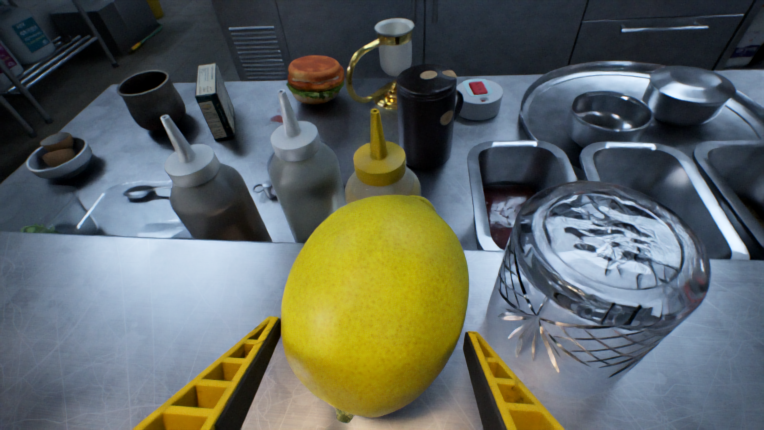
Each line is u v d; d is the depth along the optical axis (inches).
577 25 66.72
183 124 27.79
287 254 11.34
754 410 7.64
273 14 71.44
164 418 3.94
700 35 65.74
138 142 26.69
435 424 7.96
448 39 71.00
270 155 24.38
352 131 25.40
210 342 9.64
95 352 9.72
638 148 16.09
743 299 9.22
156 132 27.37
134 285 11.05
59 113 99.08
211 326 9.94
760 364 8.21
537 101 25.74
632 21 65.28
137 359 9.50
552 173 16.50
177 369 9.23
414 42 72.13
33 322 10.49
